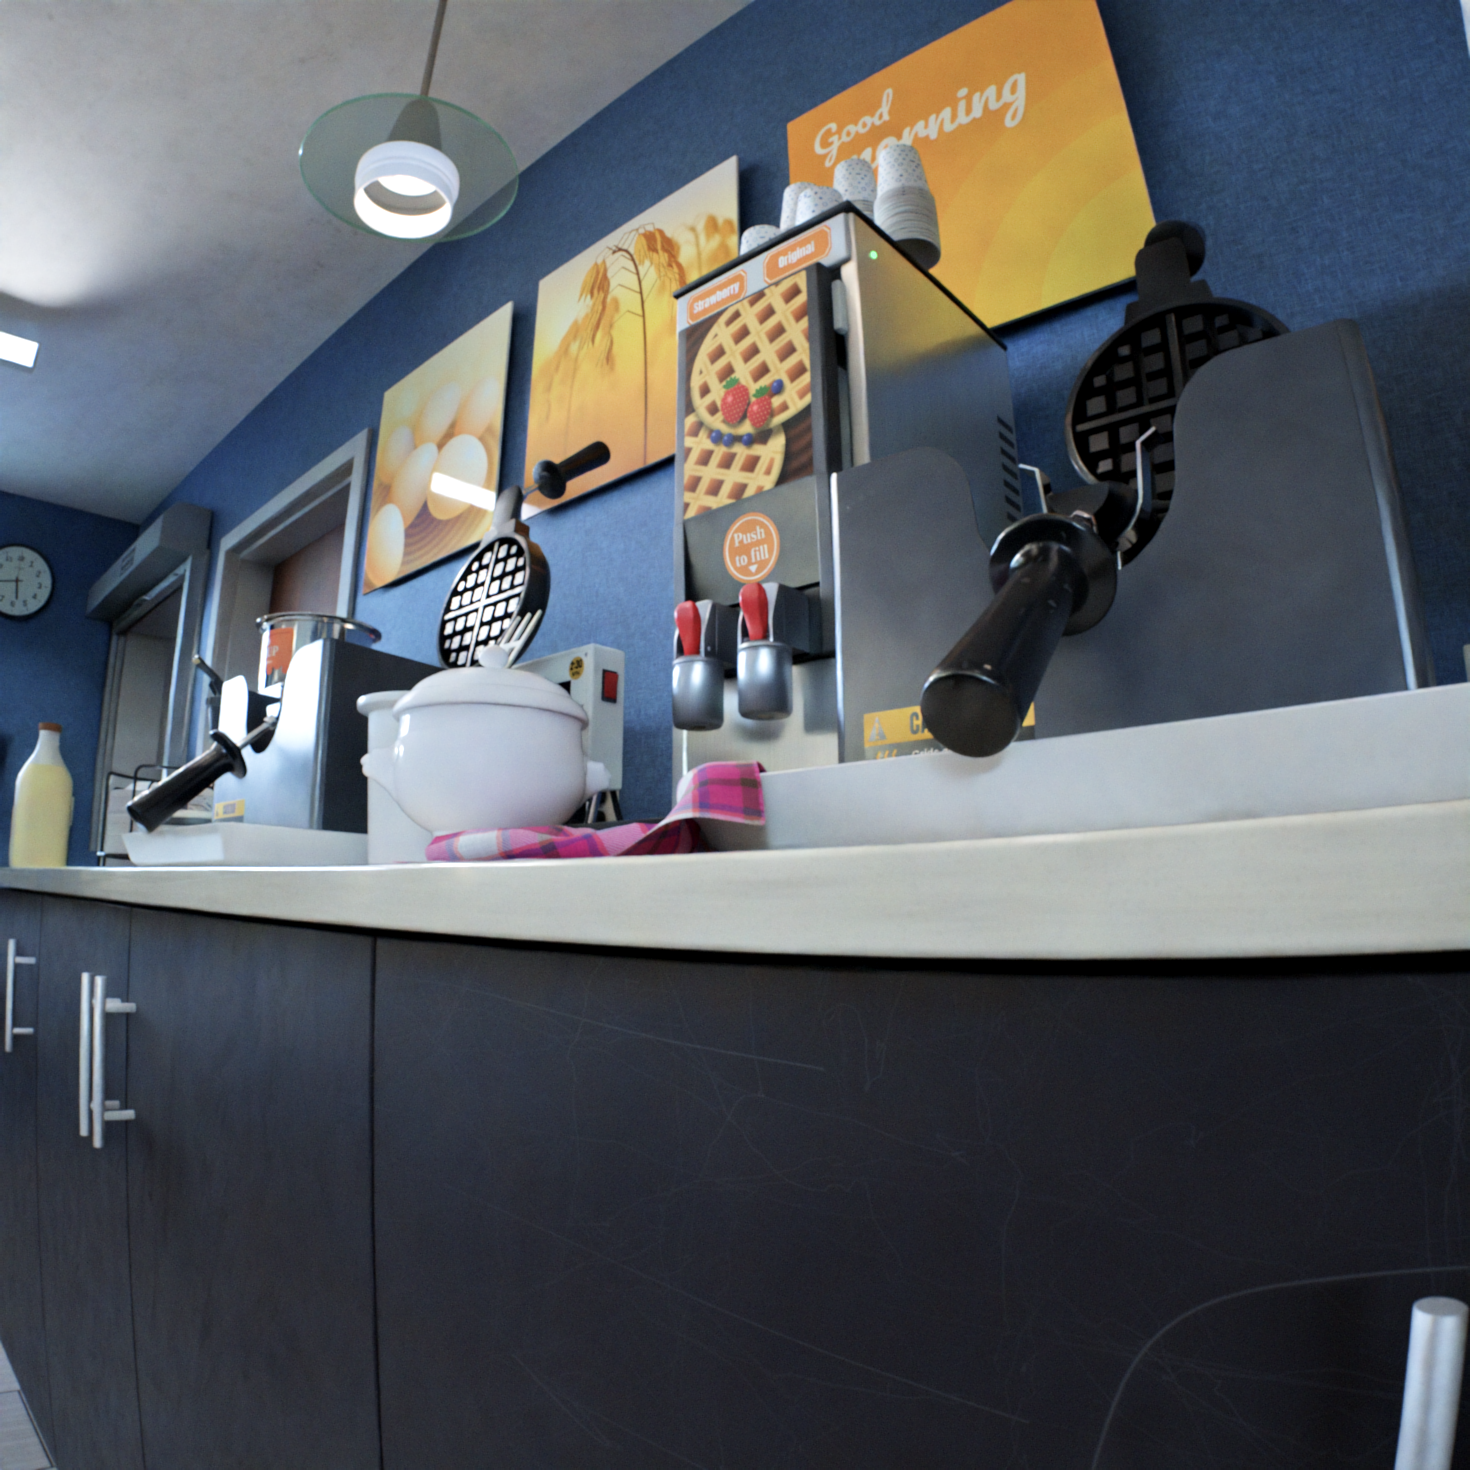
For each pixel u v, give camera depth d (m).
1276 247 0.847
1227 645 0.350
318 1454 0.473
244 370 2.680
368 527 2.133
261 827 0.716
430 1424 0.399
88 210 1.906
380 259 2.211
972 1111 0.249
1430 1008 0.176
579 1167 0.352
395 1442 0.418
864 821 0.364
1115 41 0.993
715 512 0.824
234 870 0.564
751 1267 0.290
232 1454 0.562
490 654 0.605
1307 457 0.334
